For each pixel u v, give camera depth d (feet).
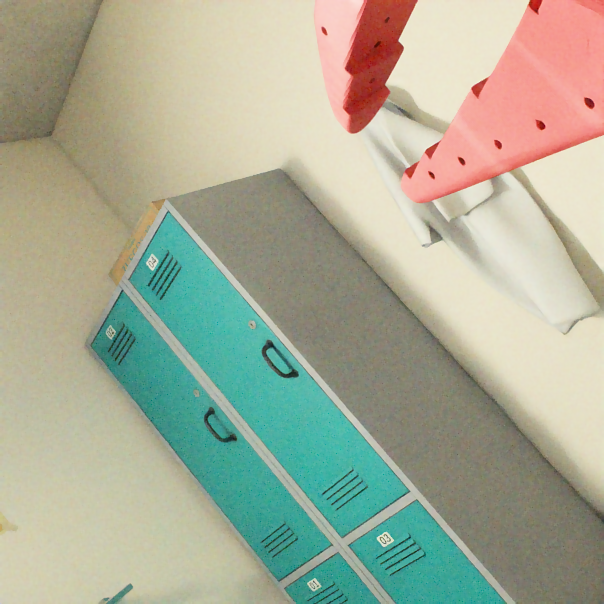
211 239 5.244
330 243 6.056
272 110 6.284
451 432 5.340
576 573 5.101
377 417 5.002
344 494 5.188
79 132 7.901
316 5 0.405
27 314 6.517
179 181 7.245
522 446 5.713
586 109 0.287
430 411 5.362
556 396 5.600
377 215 6.010
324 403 5.007
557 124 0.306
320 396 5.007
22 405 5.932
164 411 6.141
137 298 5.845
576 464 5.693
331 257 5.933
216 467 5.974
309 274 5.621
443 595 4.948
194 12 6.429
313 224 6.098
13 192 7.356
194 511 6.175
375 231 6.074
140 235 6.194
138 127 7.333
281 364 5.128
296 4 5.800
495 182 5.215
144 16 6.791
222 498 6.067
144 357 6.054
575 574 5.088
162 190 7.433
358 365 5.246
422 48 5.306
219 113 6.646
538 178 5.123
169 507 6.071
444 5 5.107
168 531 5.928
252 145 6.543
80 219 7.628
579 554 5.251
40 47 6.966
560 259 4.963
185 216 5.249
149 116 7.189
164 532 5.904
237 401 5.541
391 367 5.442
